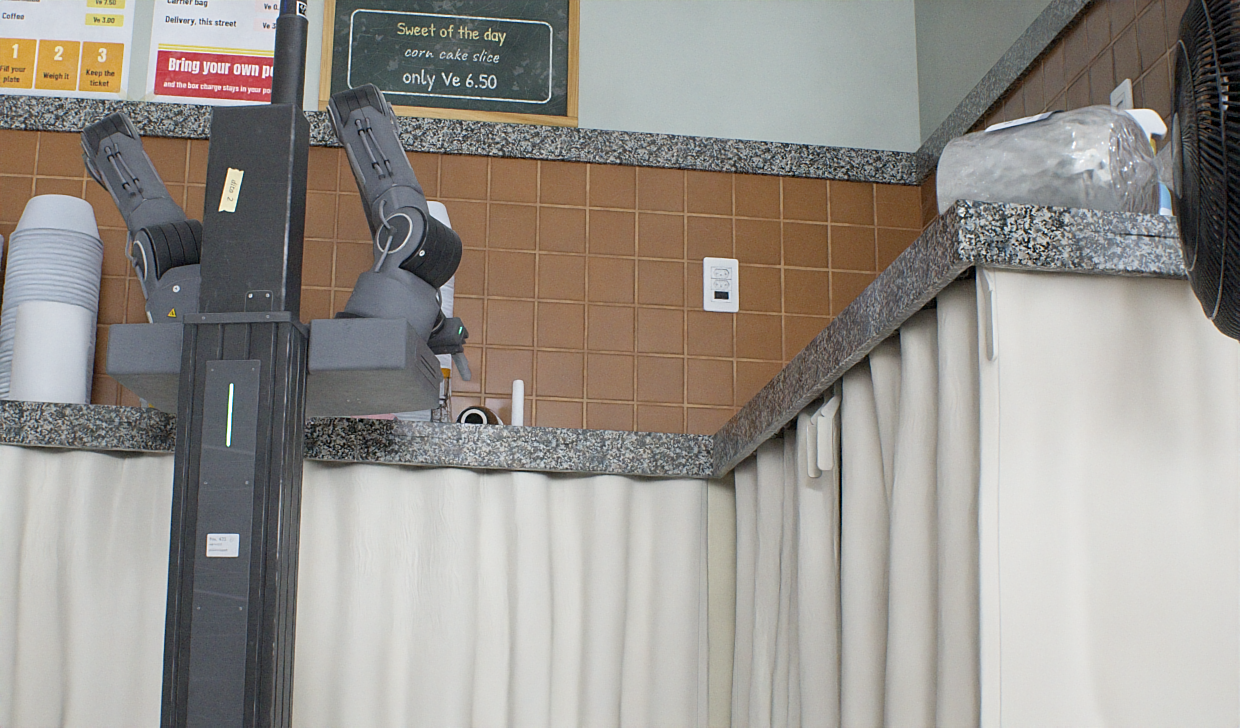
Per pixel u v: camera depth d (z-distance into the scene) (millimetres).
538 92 4283
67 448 3424
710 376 4183
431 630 3420
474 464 3458
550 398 4126
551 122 4262
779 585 3244
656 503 3544
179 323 2992
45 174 4098
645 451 3503
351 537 3446
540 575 3459
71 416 3384
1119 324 2303
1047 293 2304
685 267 4234
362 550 3433
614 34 4350
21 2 4187
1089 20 3421
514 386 3985
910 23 4455
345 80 4231
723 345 4204
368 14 4275
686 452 3513
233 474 2822
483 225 4197
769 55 4387
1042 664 2187
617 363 4163
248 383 2853
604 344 4169
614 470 3488
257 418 2840
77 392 3547
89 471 3404
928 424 2505
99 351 4024
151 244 3171
